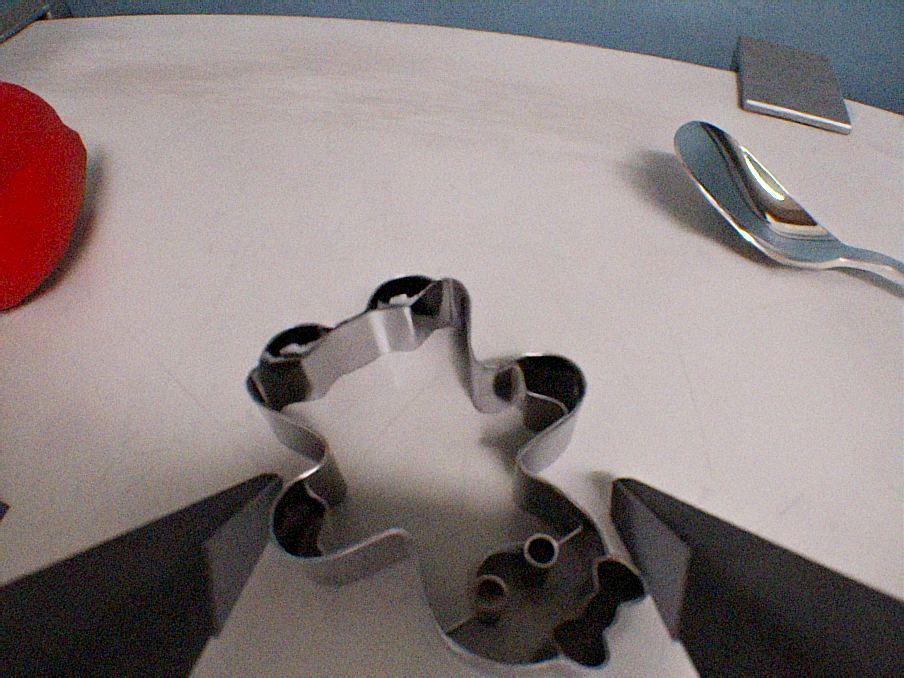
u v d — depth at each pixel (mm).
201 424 159
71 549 137
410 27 303
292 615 128
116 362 173
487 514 141
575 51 280
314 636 125
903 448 144
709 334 171
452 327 176
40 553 136
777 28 330
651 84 259
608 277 186
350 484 147
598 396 160
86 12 486
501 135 236
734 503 139
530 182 216
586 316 177
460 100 253
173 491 147
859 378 159
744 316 175
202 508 106
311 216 210
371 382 166
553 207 207
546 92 256
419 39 293
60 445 156
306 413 160
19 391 168
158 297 189
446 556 135
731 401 157
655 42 368
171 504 145
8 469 151
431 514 142
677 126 238
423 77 268
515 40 289
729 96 253
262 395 149
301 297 186
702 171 184
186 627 82
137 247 205
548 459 144
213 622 92
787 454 146
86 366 173
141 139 250
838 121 232
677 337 171
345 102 257
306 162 230
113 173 235
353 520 141
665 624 96
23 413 162
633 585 114
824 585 71
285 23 317
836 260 177
